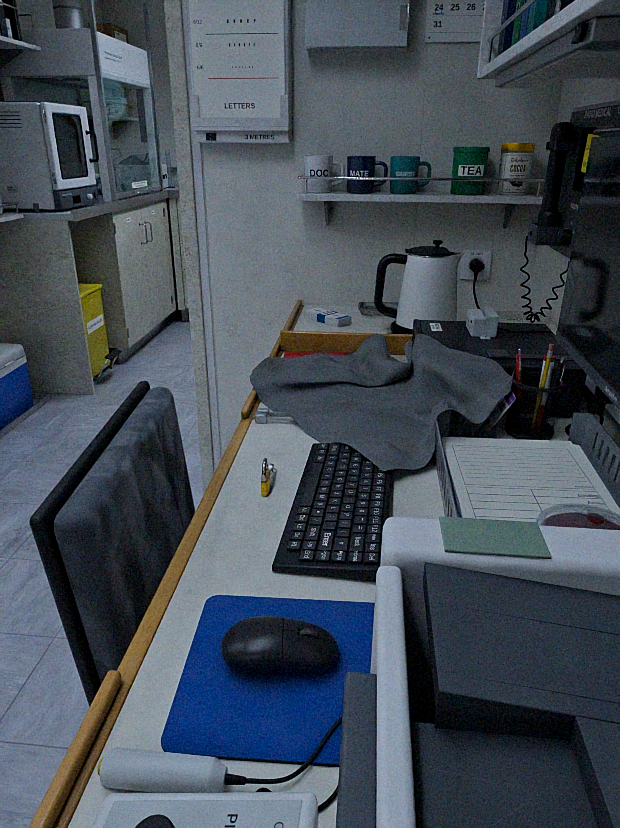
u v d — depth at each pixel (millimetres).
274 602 654
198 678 560
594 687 305
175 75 1643
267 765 487
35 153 2702
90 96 3005
